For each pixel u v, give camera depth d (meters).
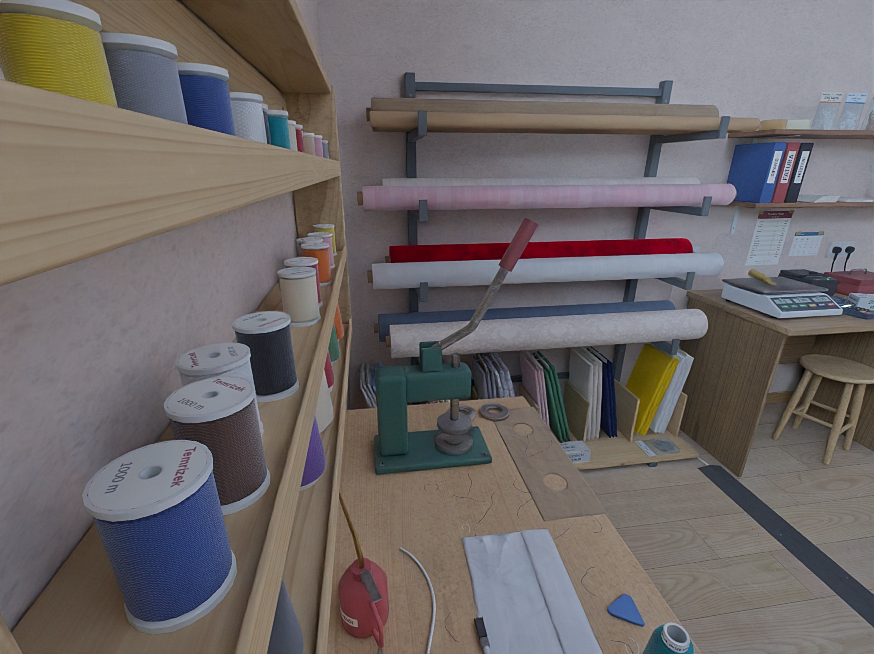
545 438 0.954
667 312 1.908
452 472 0.849
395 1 1.622
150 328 0.273
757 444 2.244
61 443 0.191
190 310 0.334
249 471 0.213
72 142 0.069
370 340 2.102
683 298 2.286
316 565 0.366
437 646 0.541
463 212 1.946
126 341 0.246
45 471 0.181
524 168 1.917
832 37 1.914
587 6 1.725
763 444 2.244
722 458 2.089
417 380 0.815
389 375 0.810
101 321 0.224
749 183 1.937
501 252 1.836
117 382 0.235
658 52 1.827
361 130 1.762
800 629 1.346
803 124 1.856
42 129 0.063
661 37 1.808
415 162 1.785
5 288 0.166
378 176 1.836
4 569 0.159
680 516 1.781
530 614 0.578
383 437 0.848
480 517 0.740
